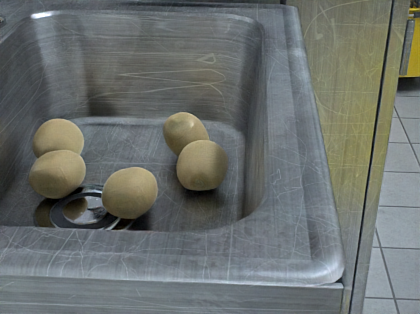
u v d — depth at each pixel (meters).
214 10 0.684
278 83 0.514
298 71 0.533
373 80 0.818
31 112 0.665
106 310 0.320
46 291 0.316
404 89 2.649
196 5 0.697
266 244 0.331
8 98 0.609
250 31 0.662
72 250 0.326
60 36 0.688
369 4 0.772
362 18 0.780
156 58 0.697
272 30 0.629
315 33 0.792
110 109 0.723
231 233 0.340
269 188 0.379
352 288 0.990
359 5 0.773
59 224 0.554
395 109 2.481
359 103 0.834
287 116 0.462
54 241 0.332
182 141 0.621
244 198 0.583
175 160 0.653
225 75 0.697
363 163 0.877
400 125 2.362
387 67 0.811
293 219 0.351
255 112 0.576
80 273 0.311
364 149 0.866
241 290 0.309
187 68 0.700
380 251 1.712
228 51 0.687
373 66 0.809
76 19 0.684
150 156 0.659
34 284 0.314
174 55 0.695
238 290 0.309
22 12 0.672
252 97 0.661
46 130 0.624
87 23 0.686
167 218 0.564
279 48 0.585
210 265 0.314
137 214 0.547
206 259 0.319
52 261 0.315
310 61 0.810
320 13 0.780
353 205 0.910
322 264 0.315
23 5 0.694
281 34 0.618
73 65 0.703
